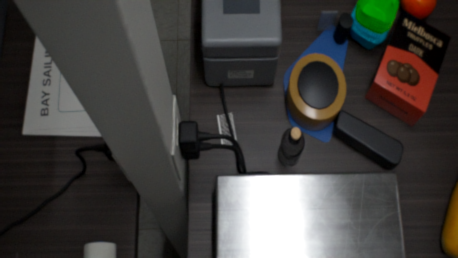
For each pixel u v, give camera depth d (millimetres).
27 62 878
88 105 476
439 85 863
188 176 904
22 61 878
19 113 851
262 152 830
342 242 729
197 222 798
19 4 329
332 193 749
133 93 454
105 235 792
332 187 752
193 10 906
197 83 866
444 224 783
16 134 840
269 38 734
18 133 841
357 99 857
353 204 745
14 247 787
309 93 797
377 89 814
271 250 726
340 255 724
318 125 814
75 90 446
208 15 744
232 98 858
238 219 739
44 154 830
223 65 788
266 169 822
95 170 822
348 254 724
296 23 898
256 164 825
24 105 855
